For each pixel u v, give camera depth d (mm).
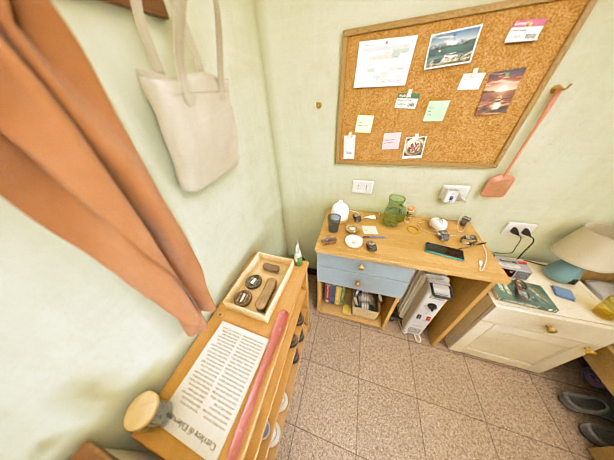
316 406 1036
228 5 647
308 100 933
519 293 877
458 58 692
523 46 634
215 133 539
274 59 876
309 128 1010
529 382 1045
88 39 342
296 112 983
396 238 977
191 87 438
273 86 944
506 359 1063
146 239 362
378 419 978
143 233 355
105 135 304
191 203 609
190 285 587
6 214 285
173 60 493
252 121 880
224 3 630
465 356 1164
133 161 347
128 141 347
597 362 854
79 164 268
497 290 897
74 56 260
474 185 931
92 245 323
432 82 753
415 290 1097
